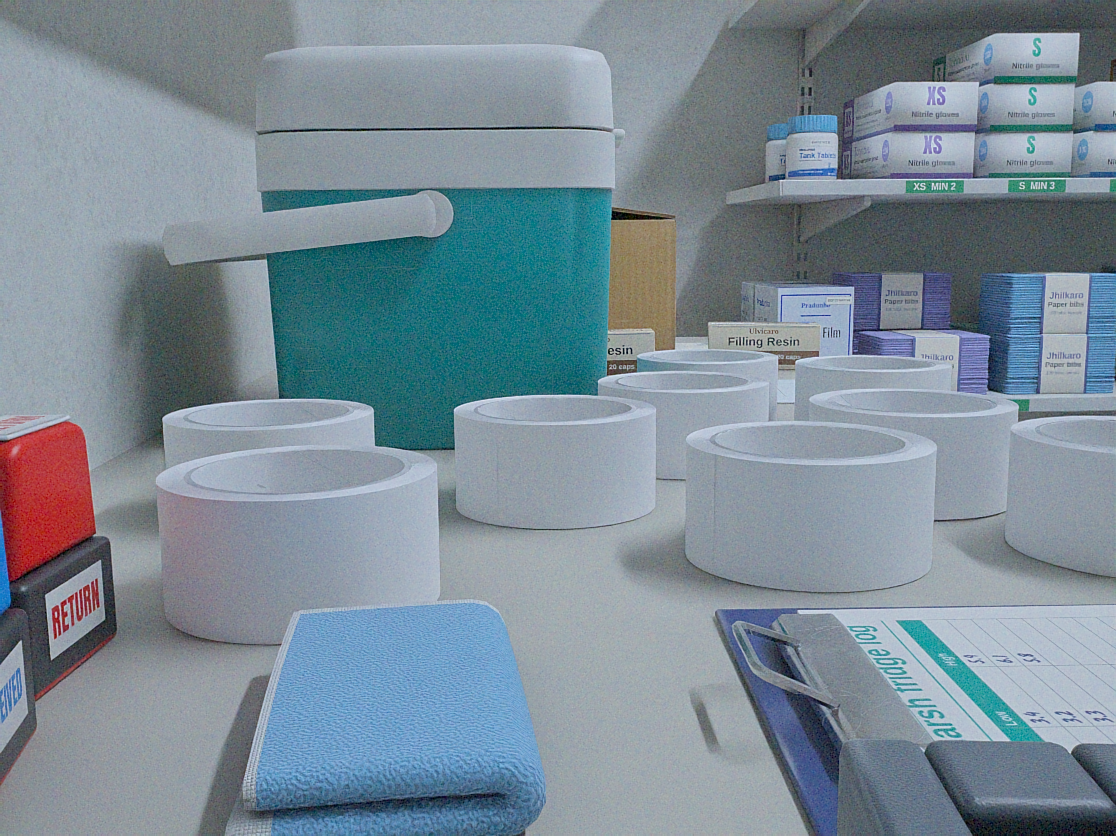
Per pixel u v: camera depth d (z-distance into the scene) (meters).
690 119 1.946
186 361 0.849
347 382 0.694
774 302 1.654
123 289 0.711
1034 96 1.594
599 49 1.920
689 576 0.434
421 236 0.676
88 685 0.332
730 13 1.921
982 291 1.759
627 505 0.518
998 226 2.002
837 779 0.263
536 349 0.689
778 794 0.263
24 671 0.288
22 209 0.564
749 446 0.488
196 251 0.666
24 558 0.316
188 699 0.321
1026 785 0.176
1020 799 0.172
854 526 0.408
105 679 0.336
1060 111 1.599
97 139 0.670
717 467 0.427
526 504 0.506
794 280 1.987
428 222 0.661
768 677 0.284
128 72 0.728
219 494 0.366
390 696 0.270
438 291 0.683
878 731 0.266
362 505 0.366
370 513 0.368
